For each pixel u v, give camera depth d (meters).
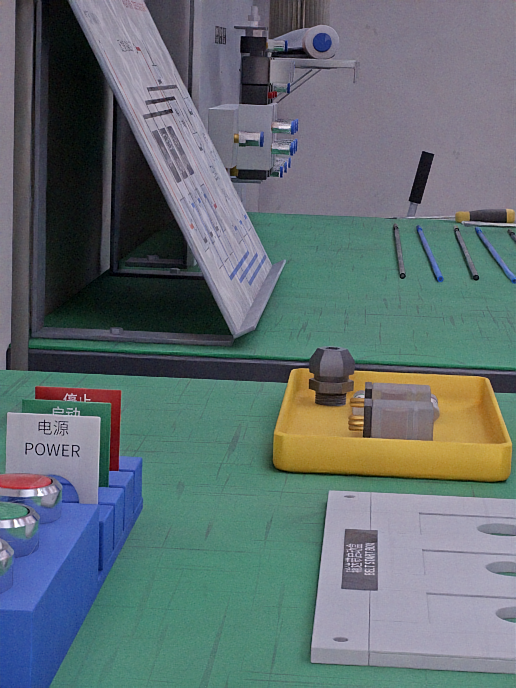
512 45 3.953
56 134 1.431
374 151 4.009
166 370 1.261
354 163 4.016
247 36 2.096
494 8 3.943
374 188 4.021
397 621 0.647
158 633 0.642
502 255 1.990
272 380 1.257
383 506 0.814
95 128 1.631
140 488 0.804
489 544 0.756
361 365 1.253
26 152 1.188
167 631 0.645
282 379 1.257
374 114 3.996
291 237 2.108
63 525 0.647
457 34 3.957
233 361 1.257
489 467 0.891
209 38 1.792
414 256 1.947
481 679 0.606
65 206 1.489
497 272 1.822
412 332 1.390
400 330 1.399
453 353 1.295
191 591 0.694
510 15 3.943
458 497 0.836
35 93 1.270
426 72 3.974
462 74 3.969
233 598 0.687
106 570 0.706
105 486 0.751
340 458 0.895
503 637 0.633
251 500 0.841
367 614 0.653
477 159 3.997
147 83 1.425
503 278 1.772
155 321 1.400
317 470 0.898
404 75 3.978
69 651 0.619
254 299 1.456
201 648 0.628
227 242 1.456
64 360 1.265
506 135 3.984
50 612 0.579
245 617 0.664
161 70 1.557
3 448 0.933
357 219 2.385
